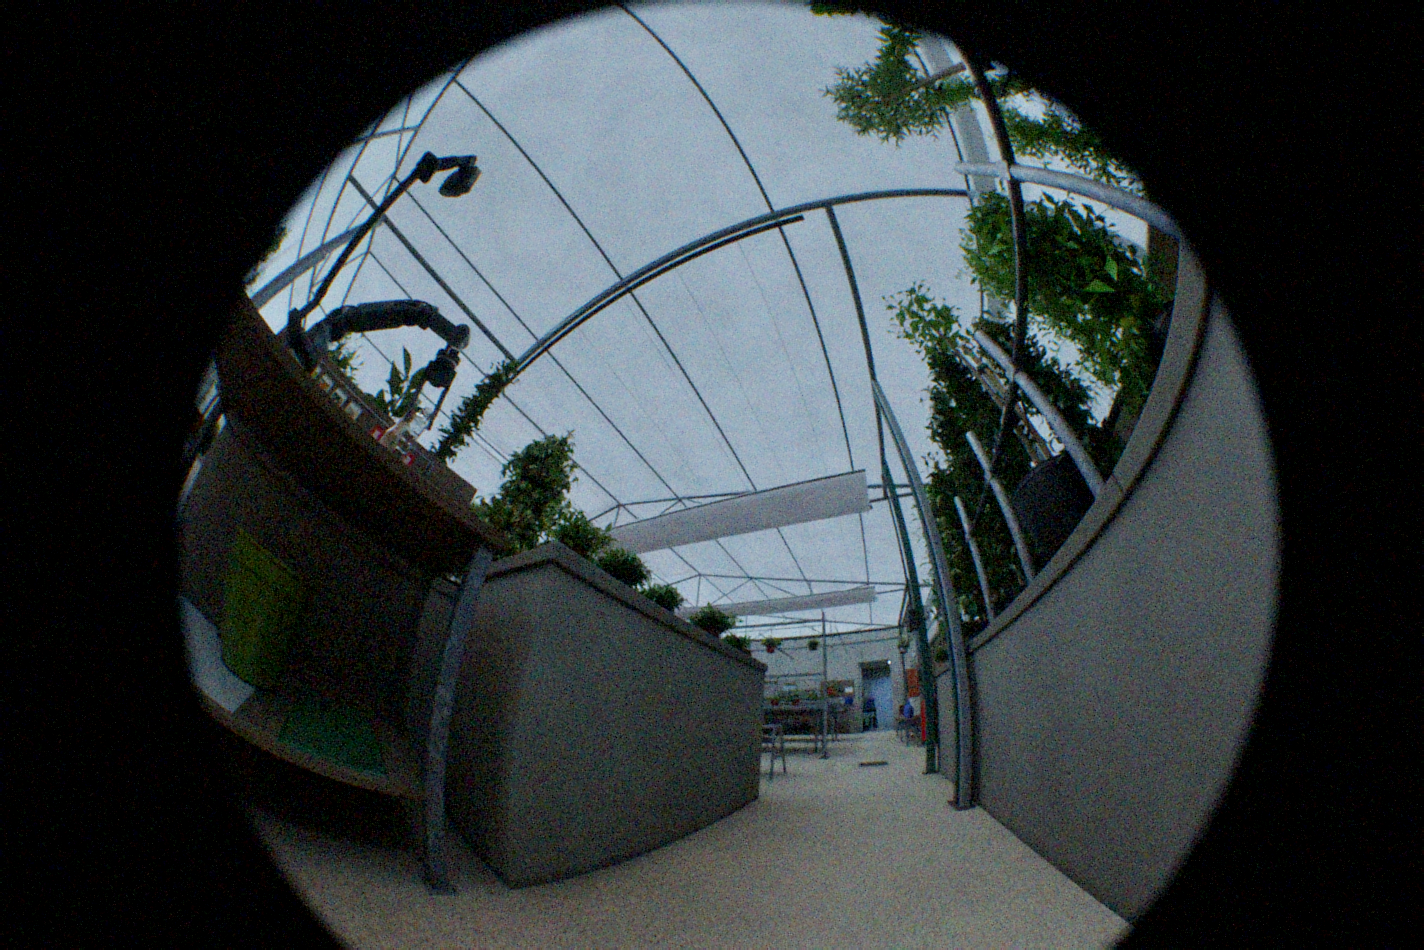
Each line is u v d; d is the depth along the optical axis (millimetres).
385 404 655
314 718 187
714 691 1304
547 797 503
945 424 1448
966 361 872
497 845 366
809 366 2596
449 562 670
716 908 423
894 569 5677
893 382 2458
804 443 3520
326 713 245
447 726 376
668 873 581
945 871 424
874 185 983
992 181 465
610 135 777
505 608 710
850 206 1194
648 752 853
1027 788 480
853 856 671
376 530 539
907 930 241
